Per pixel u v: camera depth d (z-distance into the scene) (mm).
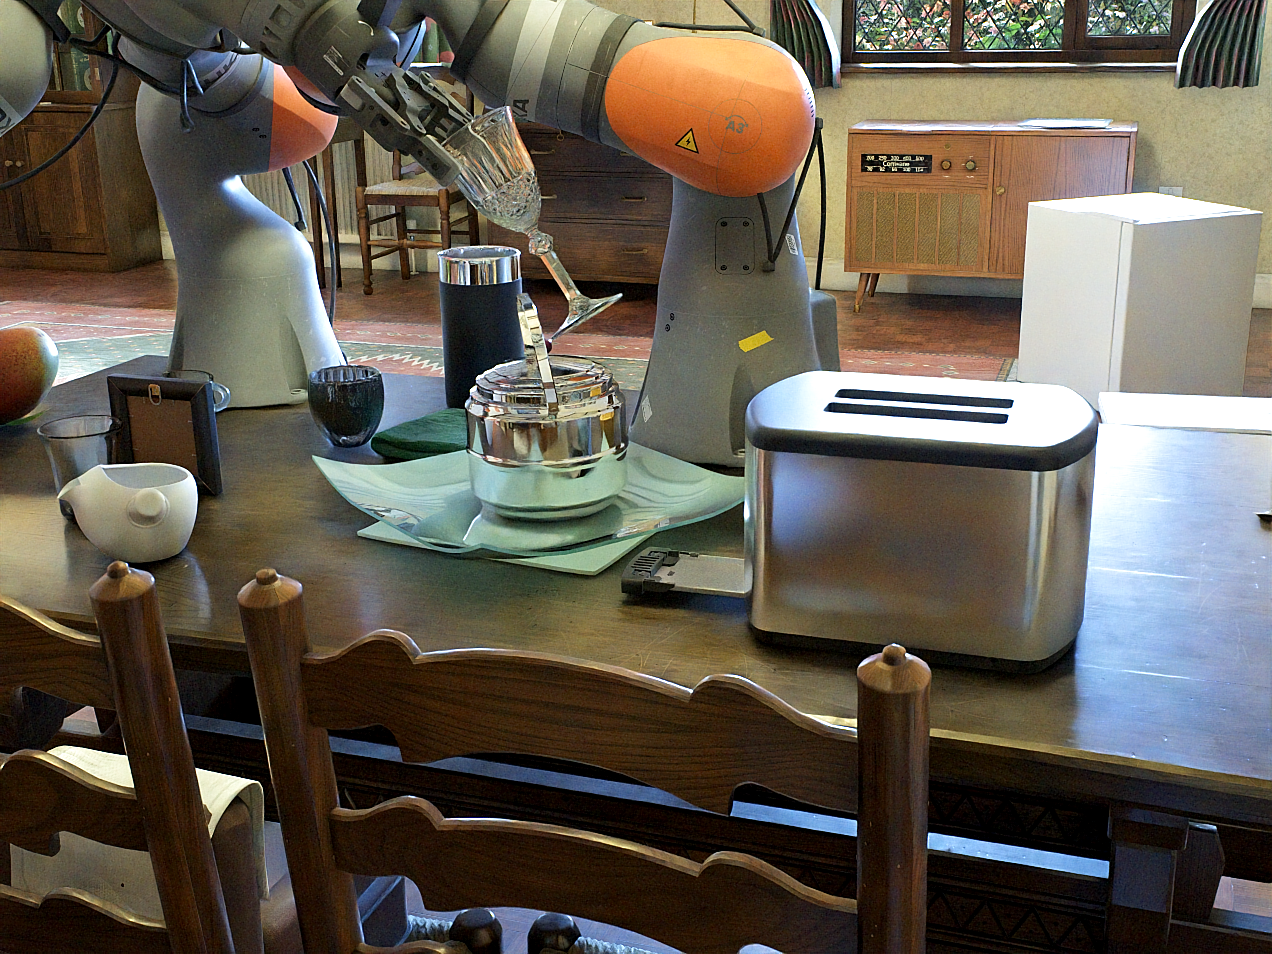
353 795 1633
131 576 850
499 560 1383
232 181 1923
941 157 5762
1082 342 4616
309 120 1847
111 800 918
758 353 1637
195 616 1274
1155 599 1275
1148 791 1011
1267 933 1344
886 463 1121
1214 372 4608
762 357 1639
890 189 5861
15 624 869
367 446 1740
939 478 1112
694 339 1645
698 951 818
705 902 803
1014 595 1120
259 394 1902
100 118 7003
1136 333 4455
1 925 976
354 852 892
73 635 873
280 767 872
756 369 1639
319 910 914
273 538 1452
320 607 1288
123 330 5939
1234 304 4563
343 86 1220
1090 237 4520
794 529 1159
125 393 1578
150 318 6150
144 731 876
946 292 6368
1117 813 1056
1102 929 1393
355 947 937
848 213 5935
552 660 764
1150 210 4567
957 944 1446
